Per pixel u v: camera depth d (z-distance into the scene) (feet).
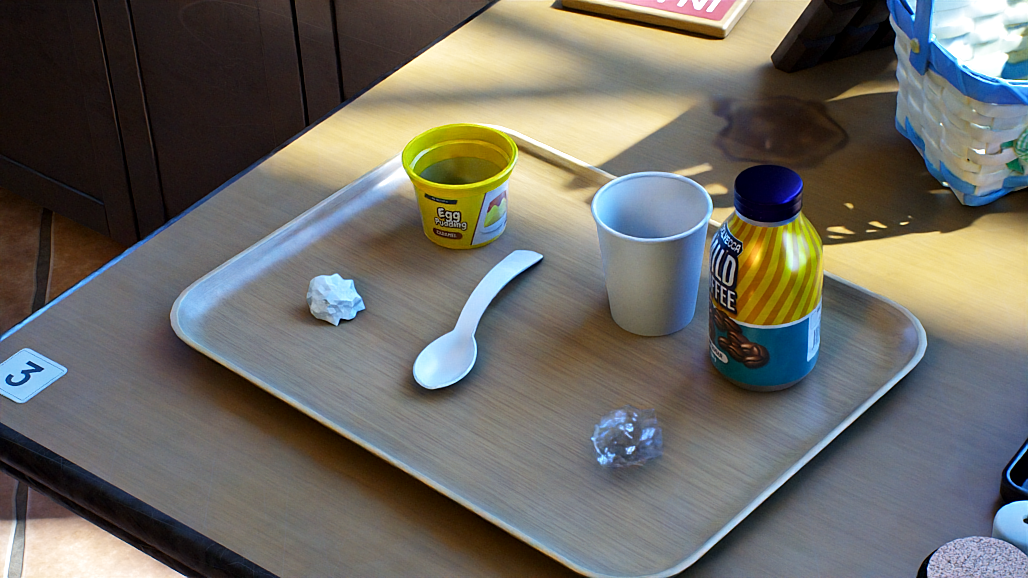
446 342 4.352
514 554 3.920
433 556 3.926
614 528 3.942
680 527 3.937
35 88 8.241
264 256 4.624
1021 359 4.292
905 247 4.605
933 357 4.310
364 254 4.651
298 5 6.985
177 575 7.287
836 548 3.895
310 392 4.290
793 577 3.842
